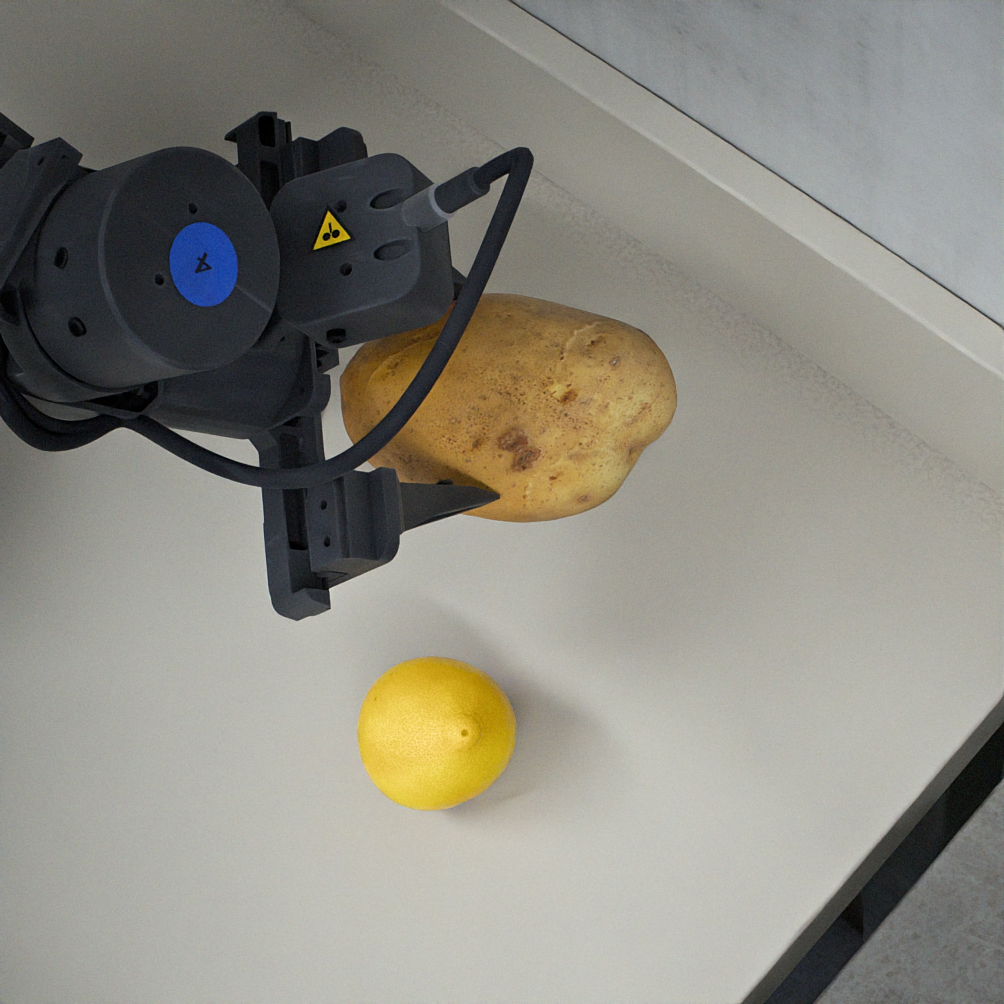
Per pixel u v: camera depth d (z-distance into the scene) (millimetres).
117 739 936
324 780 928
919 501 965
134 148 1035
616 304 999
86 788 929
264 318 655
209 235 639
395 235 679
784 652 943
